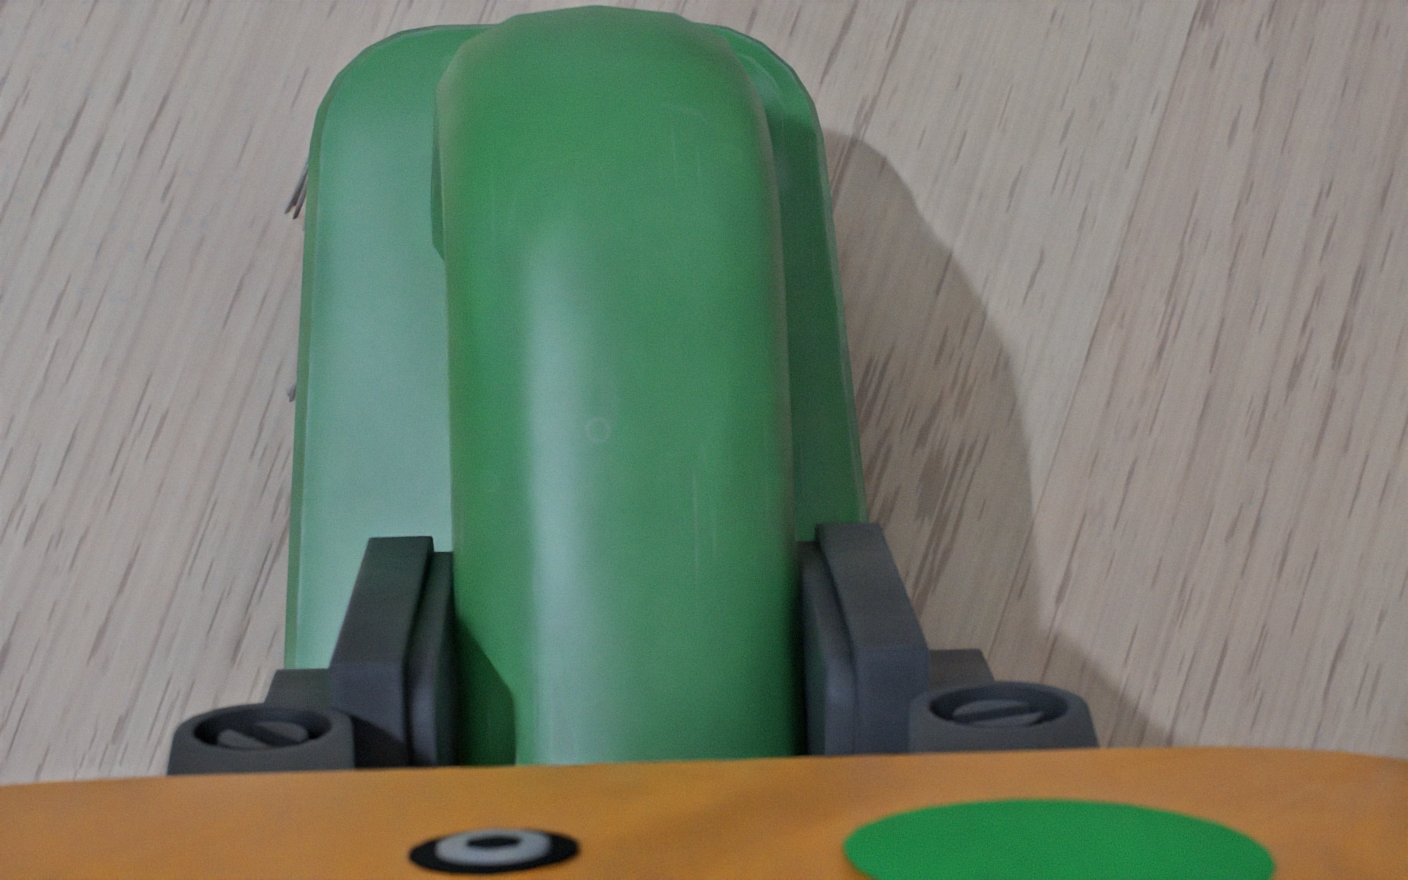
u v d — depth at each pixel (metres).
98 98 0.298
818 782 0.152
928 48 0.309
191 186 0.298
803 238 0.266
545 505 0.213
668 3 0.306
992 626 0.301
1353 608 0.306
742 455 0.216
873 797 0.147
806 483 0.263
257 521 0.294
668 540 0.213
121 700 0.290
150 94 0.299
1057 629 0.302
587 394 0.214
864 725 0.197
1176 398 0.306
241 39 0.301
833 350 0.266
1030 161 0.308
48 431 0.293
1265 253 0.310
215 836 0.143
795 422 0.264
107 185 0.297
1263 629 0.304
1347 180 0.312
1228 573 0.305
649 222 0.216
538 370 0.214
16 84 0.298
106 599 0.292
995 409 0.304
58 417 0.293
